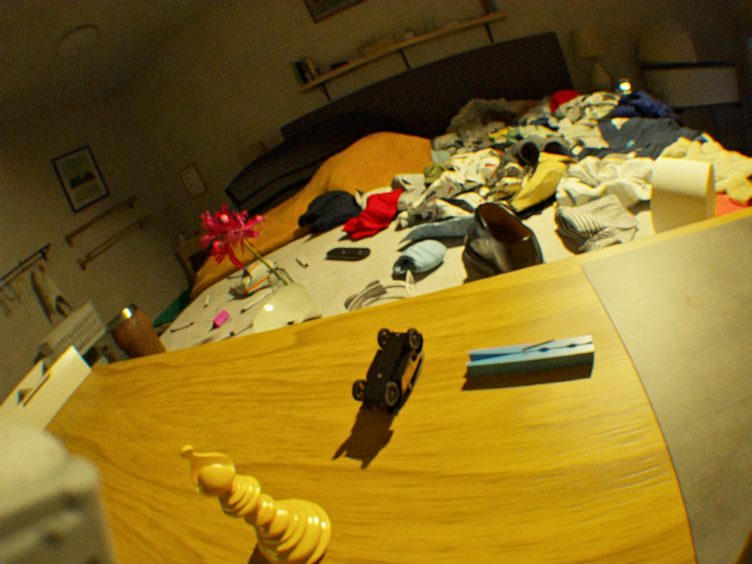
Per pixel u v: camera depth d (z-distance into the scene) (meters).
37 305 1.489
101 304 2.032
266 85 2.220
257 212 1.648
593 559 0.078
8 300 1.262
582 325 0.182
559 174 0.684
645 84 1.663
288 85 2.203
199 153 2.597
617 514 0.088
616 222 0.509
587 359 0.156
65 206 1.796
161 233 2.750
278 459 0.185
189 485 0.183
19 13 0.524
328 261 0.946
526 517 0.106
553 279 0.231
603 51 1.450
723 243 0.165
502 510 0.114
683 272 0.169
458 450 0.150
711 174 0.324
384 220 1.002
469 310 0.243
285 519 0.119
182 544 0.139
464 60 1.844
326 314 0.681
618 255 0.217
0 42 0.560
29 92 1.170
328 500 0.149
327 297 0.748
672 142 0.678
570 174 0.662
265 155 1.905
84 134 1.956
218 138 2.502
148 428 0.262
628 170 0.563
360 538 0.125
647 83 1.544
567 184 0.631
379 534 0.124
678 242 0.194
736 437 0.076
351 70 2.026
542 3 1.572
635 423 0.116
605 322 0.175
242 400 0.252
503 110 1.642
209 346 0.369
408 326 0.256
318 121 2.229
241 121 2.400
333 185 1.307
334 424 0.196
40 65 1.043
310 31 1.959
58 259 1.710
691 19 1.212
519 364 0.172
